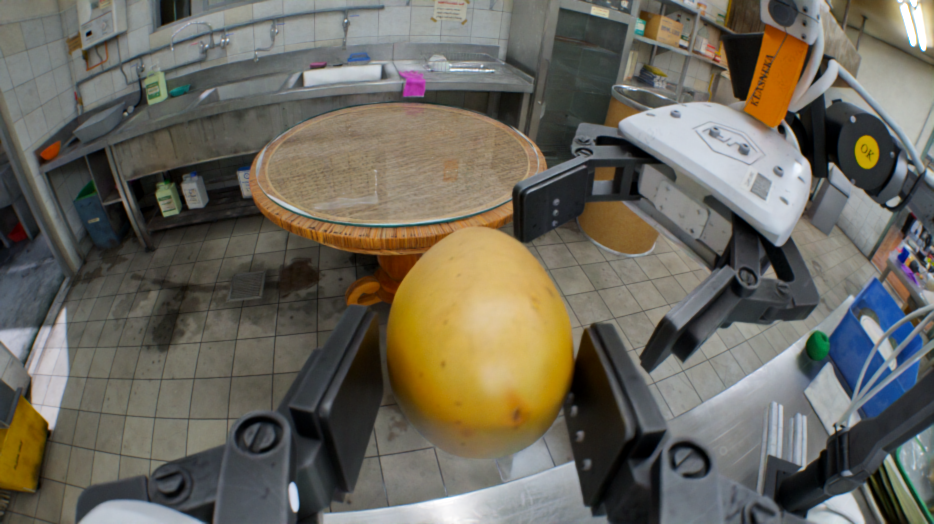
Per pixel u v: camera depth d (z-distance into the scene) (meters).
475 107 2.466
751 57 0.157
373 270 1.834
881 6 1.099
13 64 0.565
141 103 1.550
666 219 0.169
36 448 0.550
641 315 1.763
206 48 1.520
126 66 1.360
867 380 0.432
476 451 0.070
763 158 0.133
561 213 0.170
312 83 1.864
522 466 1.158
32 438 0.547
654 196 0.170
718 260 0.144
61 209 1.234
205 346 1.343
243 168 1.843
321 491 0.056
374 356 0.089
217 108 1.386
